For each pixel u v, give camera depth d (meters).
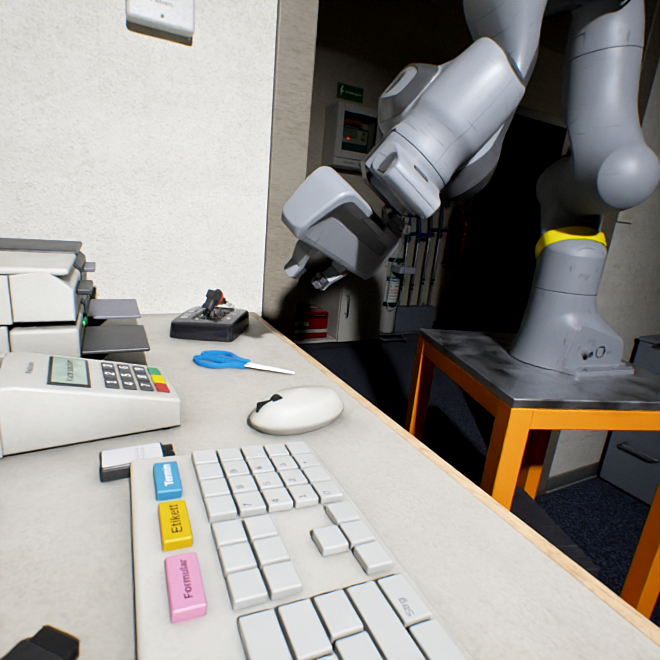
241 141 0.769
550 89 3.875
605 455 1.689
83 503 0.286
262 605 0.204
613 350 0.782
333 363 2.794
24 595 0.217
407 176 0.397
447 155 0.437
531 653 0.211
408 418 1.024
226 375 0.525
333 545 0.243
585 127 0.674
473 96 0.412
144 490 0.272
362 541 0.251
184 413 0.420
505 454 0.640
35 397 0.322
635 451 1.558
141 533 0.236
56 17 0.609
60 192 0.668
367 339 3.145
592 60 0.658
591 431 1.641
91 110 0.657
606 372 0.759
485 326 4.282
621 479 1.638
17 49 0.599
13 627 0.201
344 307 2.975
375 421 0.440
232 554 0.224
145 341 0.498
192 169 0.745
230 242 0.810
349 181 3.224
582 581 0.259
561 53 3.801
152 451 0.331
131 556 0.247
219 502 0.263
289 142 0.796
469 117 0.418
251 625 0.187
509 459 0.644
